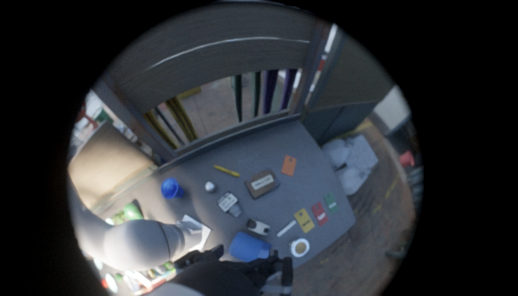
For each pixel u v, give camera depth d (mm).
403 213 1088
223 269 82
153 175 491
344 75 406
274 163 518
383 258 920
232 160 525
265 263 129
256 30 212
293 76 513
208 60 275
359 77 421
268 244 370
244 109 1678
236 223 450
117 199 470
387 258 901
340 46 230
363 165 1238
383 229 1073
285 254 408
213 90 1865
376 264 915
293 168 507
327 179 492
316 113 735
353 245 1068
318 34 206
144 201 476
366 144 1345
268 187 452
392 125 1257
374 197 1236
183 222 368
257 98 581
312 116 756
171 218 455
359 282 875
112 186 460
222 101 1751
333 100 615
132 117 273
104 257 94
